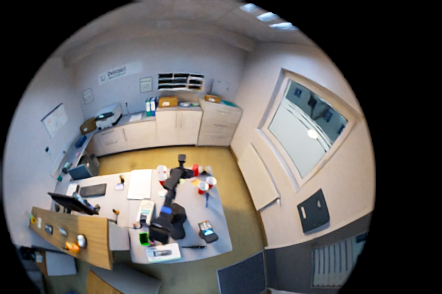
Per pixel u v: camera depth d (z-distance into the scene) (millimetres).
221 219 870
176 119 1679
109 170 1863
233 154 2347
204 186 950
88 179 915
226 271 1152
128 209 831
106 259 326
